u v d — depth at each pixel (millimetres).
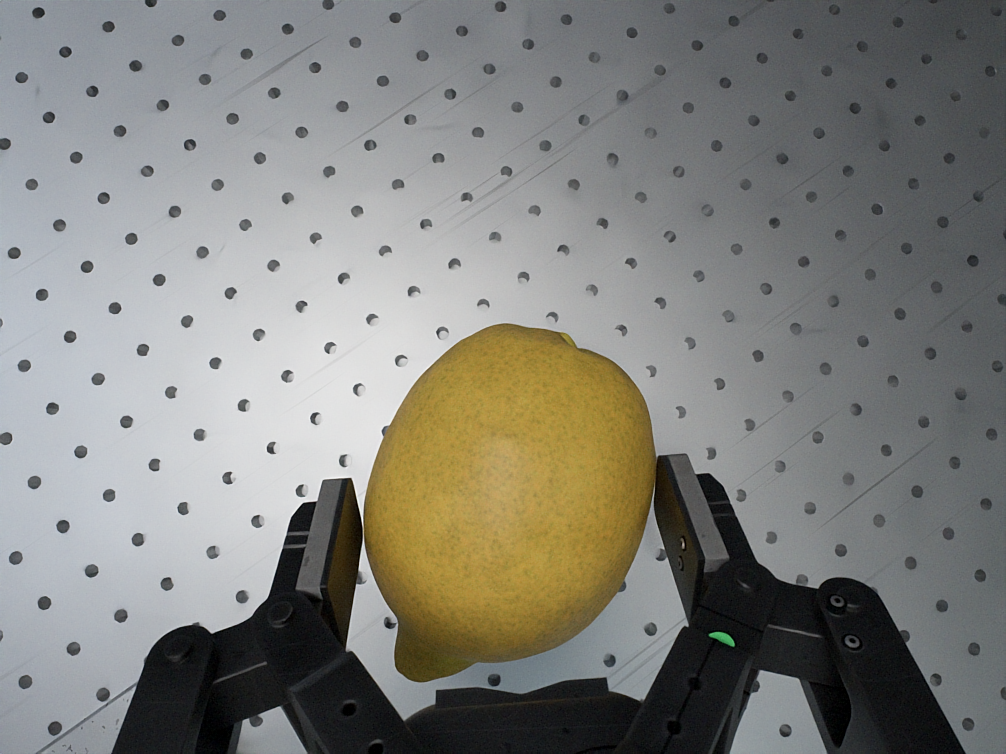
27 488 346
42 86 369
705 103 386
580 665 349
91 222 362
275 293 363
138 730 126
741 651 128
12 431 349
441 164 375
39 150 365
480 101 380
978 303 380
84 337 356
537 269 371
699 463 363
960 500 368
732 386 369
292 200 380
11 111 367
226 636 147
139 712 129
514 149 377
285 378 366
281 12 380
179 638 140
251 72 375
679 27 390
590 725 123
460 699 130
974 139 391
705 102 386
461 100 379
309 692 125
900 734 118
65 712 336
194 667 136
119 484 348
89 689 337
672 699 120
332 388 359
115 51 373
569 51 385
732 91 387
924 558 363
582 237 374
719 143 385
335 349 373
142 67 373
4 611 339
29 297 357
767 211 380
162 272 361
